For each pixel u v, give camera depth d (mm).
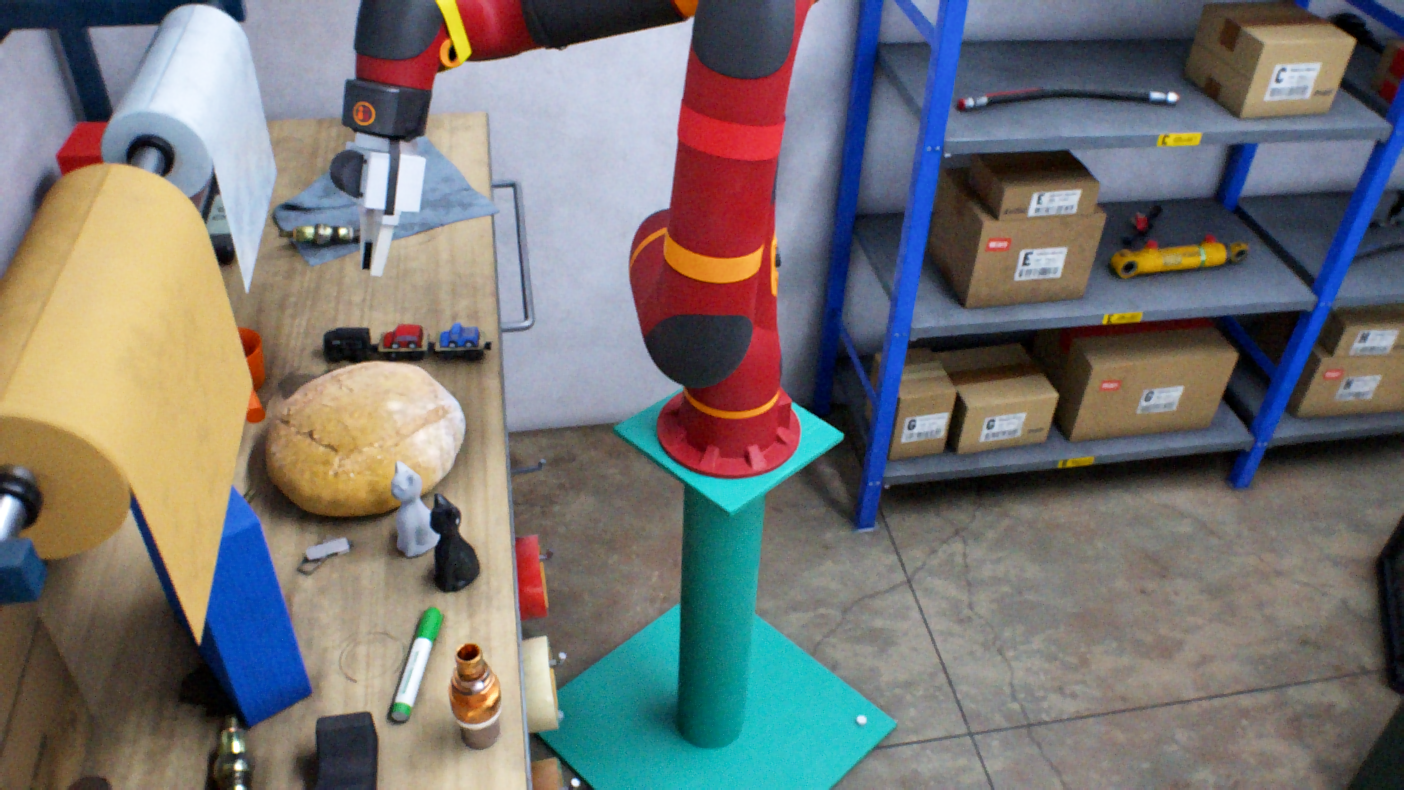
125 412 696
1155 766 2129
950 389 2436
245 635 1021
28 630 953
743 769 2066
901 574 2475
